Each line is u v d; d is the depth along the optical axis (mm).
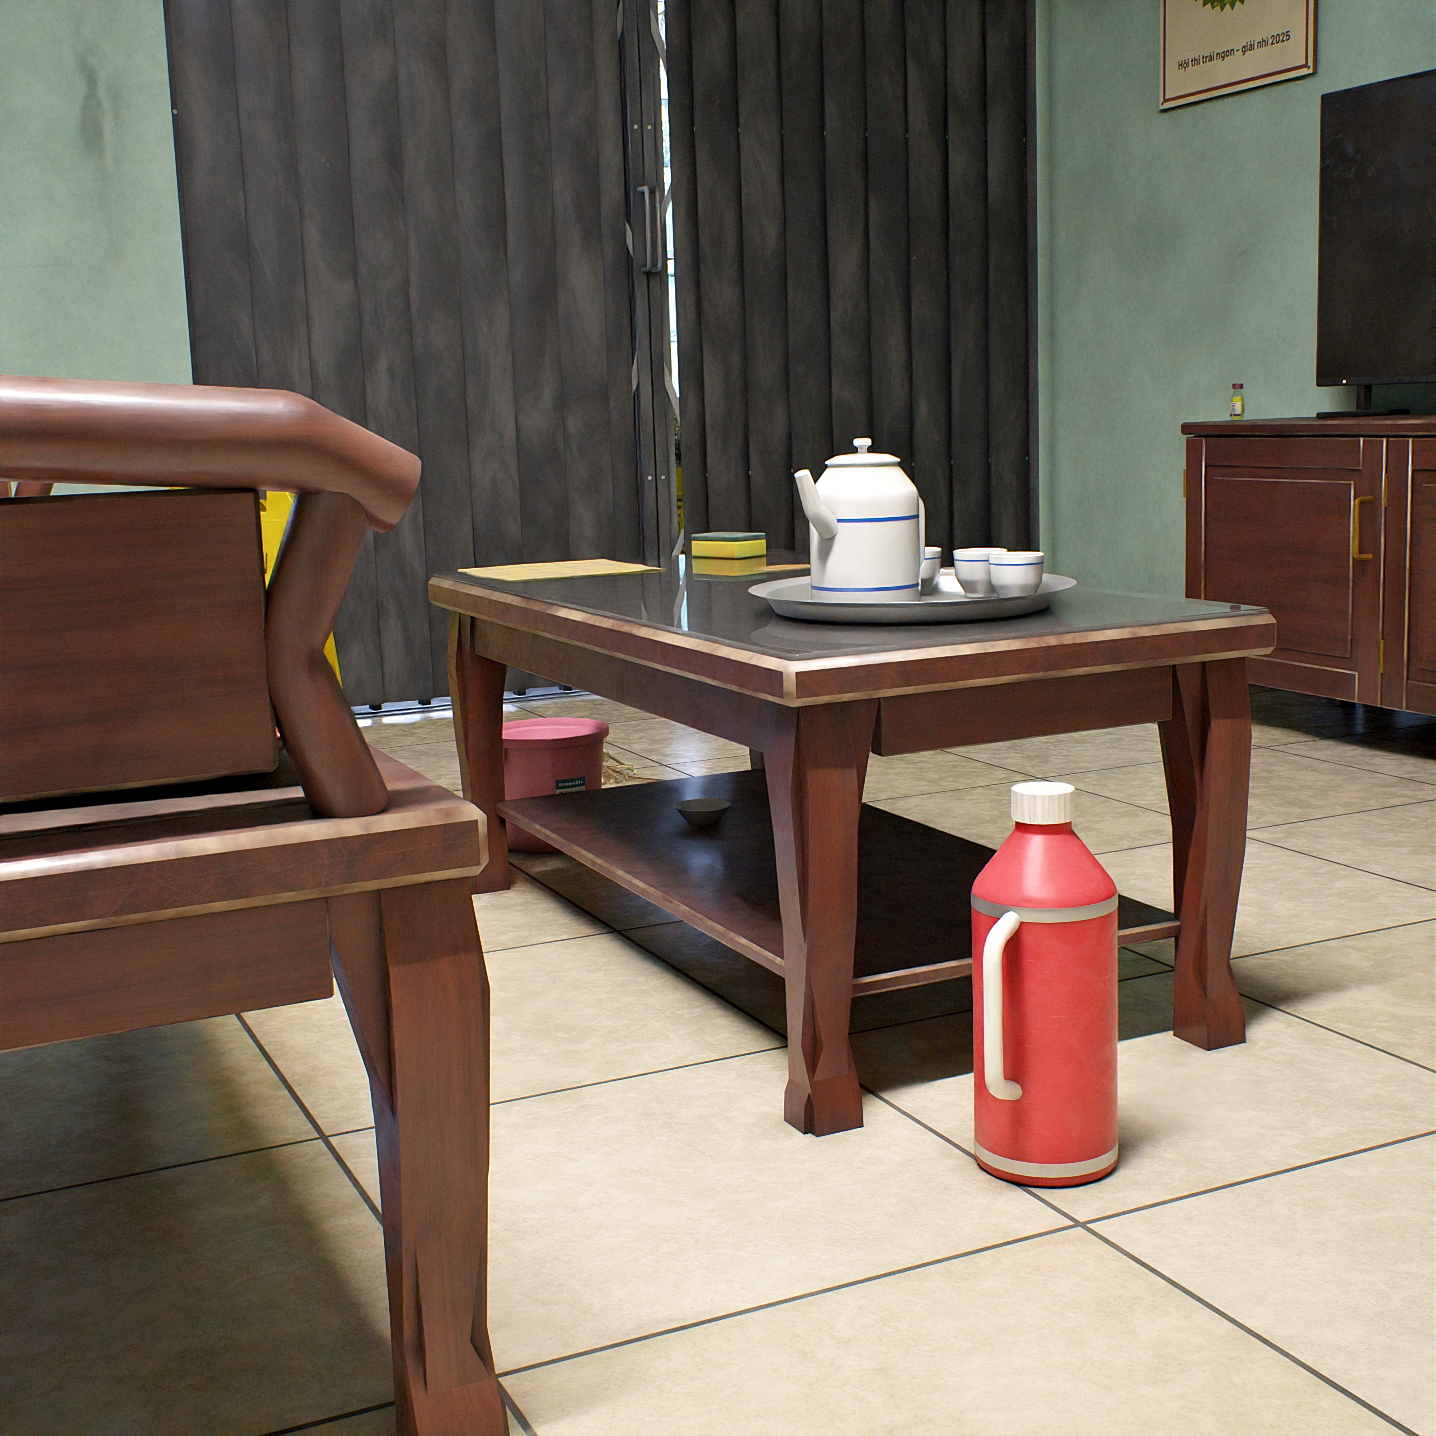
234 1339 1376
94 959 1071
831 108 4467
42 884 1040
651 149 4314
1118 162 4485
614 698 2079
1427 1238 1472
